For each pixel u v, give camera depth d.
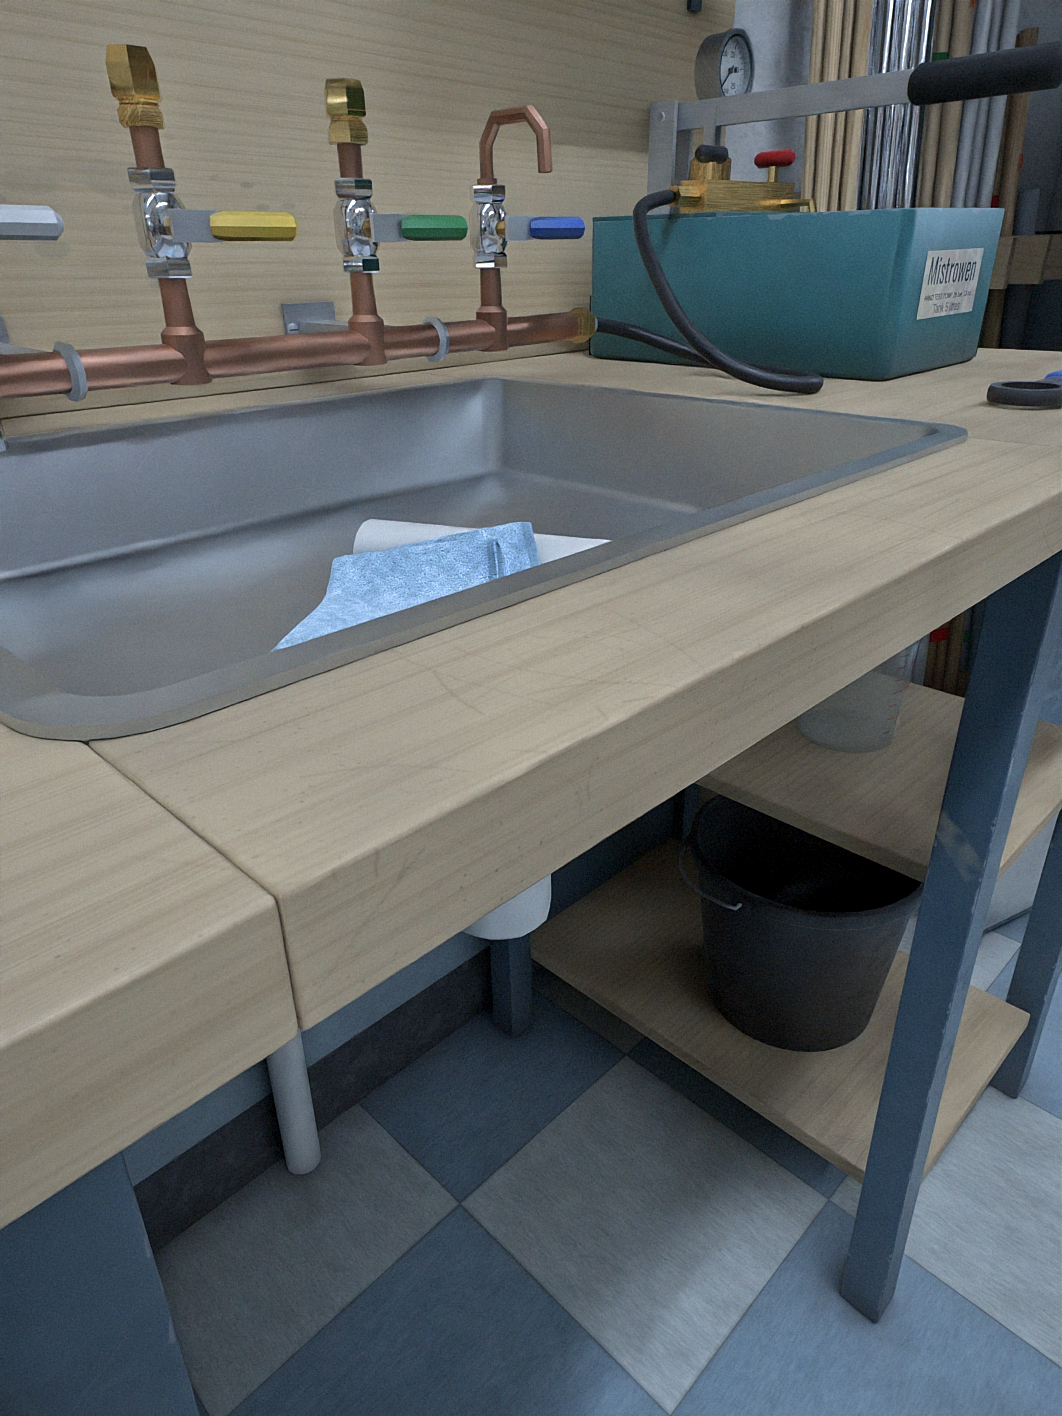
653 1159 1.114
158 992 0.159
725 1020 1.123
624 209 1.016
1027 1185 1.082
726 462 0.668
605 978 1.189
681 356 0.827
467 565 0.503
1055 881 1.052
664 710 0.247
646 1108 1.178
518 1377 0.907
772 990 1.036
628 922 1.286
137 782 0.210
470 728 0.229
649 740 0.246
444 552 0.507
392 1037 1.202
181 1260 1.016
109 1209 0.204
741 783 0.893
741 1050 1.081
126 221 0.671
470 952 1.266
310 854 0.182
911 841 0.804
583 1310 0.961
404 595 0.510
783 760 0.932
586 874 1.323
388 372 0.864
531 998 1.283
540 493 0.765
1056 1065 1.236
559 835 0.230
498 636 0.283
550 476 0.796
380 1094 1.203
